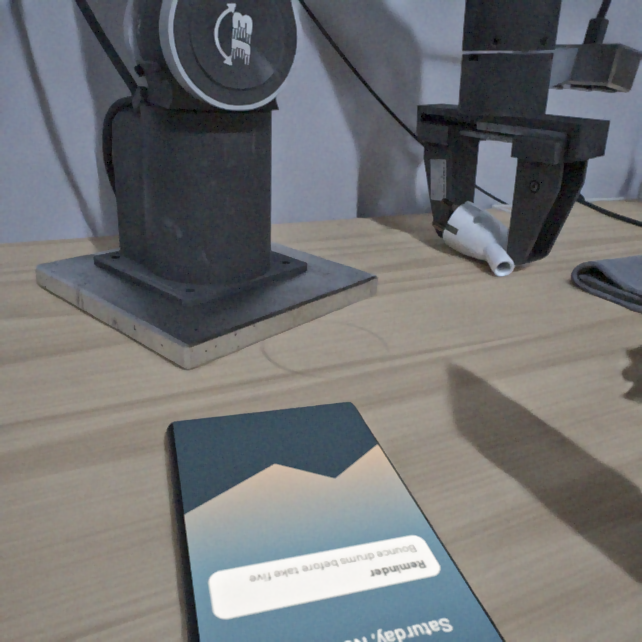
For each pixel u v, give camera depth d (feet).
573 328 1.083
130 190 1.071
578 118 1.176
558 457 0.718
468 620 0.467
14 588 0.505
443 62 1.744
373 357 0.934
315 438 0.678
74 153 1.402
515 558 0.566
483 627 0.462
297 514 0.564
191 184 0.960
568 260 1.472
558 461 0.711
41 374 0.831
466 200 1.490
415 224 1.718
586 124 1.105
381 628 0.456
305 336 0.990
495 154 1.961
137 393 0.799
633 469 0.704
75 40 1.316
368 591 0.487
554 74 1.299
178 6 0.805
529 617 0.506
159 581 0.519
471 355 0.959
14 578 0.514
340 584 0.492
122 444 0.695
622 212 2.023
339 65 1.607
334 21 1.555
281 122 1.596
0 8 1.235
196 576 0.491
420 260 1.407
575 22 1.901
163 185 0.977
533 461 0.708
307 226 1.633
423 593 0.488
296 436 0.680
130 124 1.023
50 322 0.986
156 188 0.988
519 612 0.510
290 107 1.591
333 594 0.482
